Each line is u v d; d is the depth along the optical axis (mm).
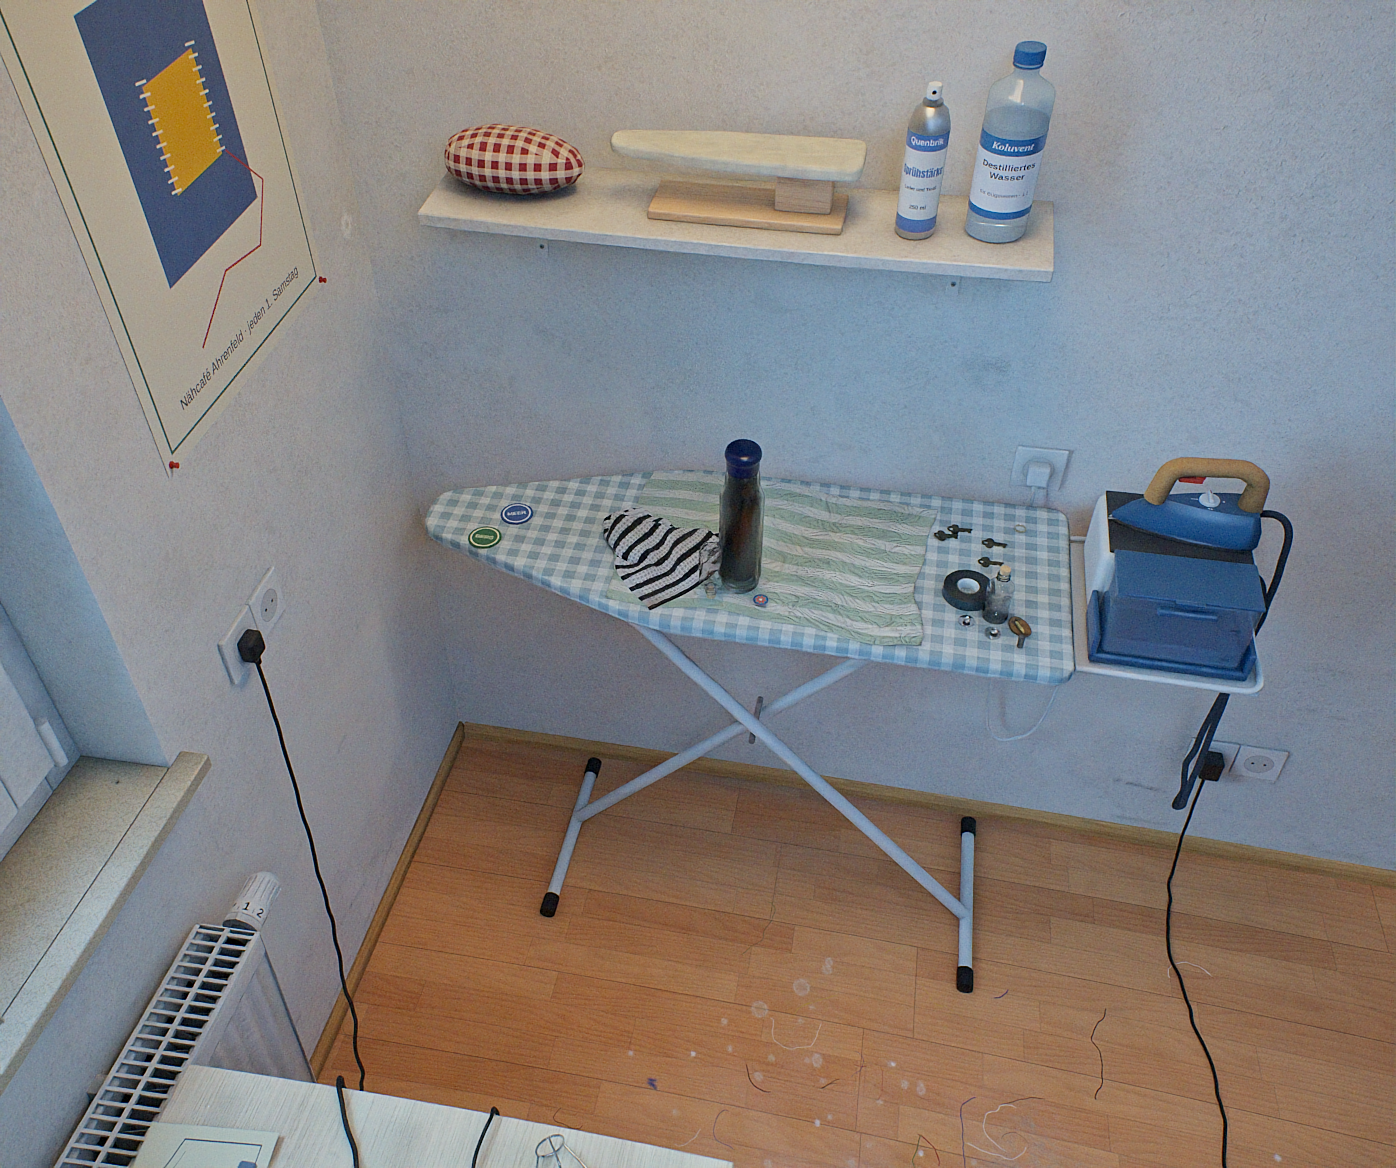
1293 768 2550
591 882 2696
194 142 1631
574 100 1915
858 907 2651
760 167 1771
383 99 1976
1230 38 1704
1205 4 1684
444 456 2432
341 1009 2470
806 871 2714
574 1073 2400
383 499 2351
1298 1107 2374
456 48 1901
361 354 2180
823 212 1825
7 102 1321
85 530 1507
